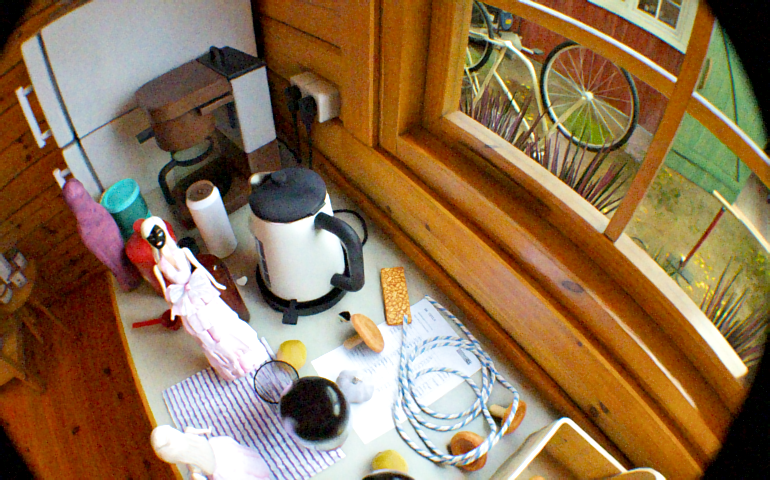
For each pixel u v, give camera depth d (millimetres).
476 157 539
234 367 544
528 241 465
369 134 642
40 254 1418
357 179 805
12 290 1139
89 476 1024
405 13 446
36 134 597
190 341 617
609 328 391
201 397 545
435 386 574
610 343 397
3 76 803
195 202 619
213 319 503
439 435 519
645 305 378
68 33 495
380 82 569
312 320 655
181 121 614
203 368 584
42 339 1416
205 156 722
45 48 474
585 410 483
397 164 632
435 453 500
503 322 591
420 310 668
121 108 714
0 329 1194
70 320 1553
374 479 326
